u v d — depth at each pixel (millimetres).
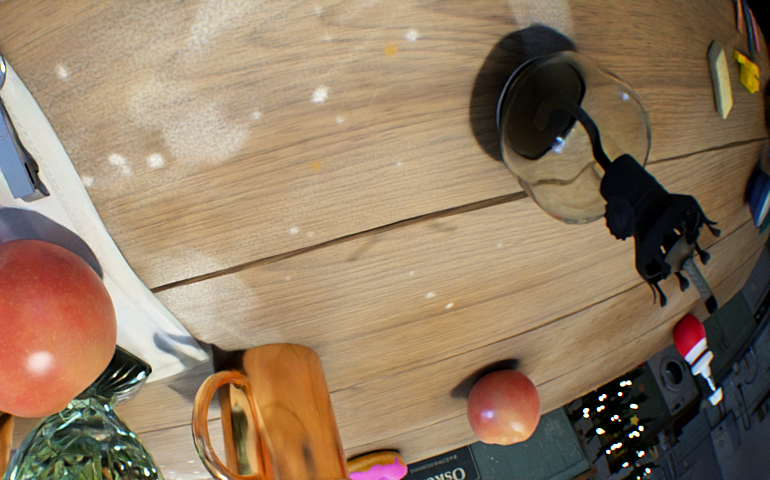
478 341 330
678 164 190
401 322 288
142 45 135
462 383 393
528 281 273
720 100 125
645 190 102
